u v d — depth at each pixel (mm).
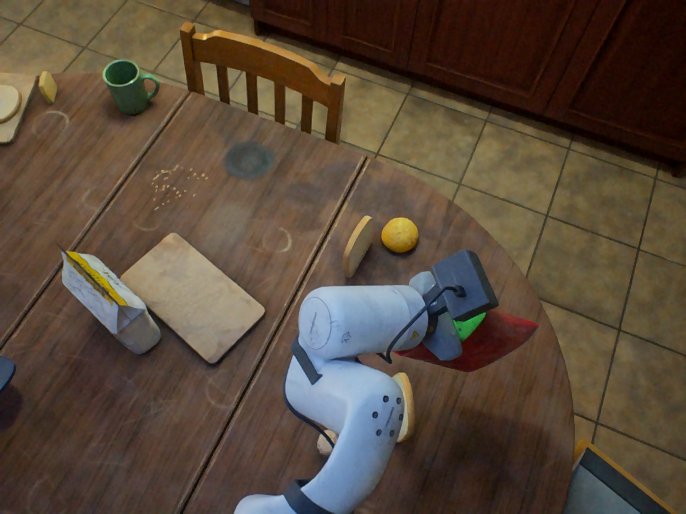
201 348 1080
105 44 2466
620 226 2097
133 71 1312
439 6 1983
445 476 998
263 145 1309
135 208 1230
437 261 1183
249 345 1099
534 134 2279
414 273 1170
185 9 2566
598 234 2083
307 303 612
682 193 2164
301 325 619
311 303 606
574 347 1890
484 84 2179
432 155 2228
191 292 1131
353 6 2134
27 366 1075
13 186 1251
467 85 2217
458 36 2050
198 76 1407
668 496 1691
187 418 1037
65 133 1316
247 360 1086
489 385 1070
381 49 2241
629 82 1920
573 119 2142
